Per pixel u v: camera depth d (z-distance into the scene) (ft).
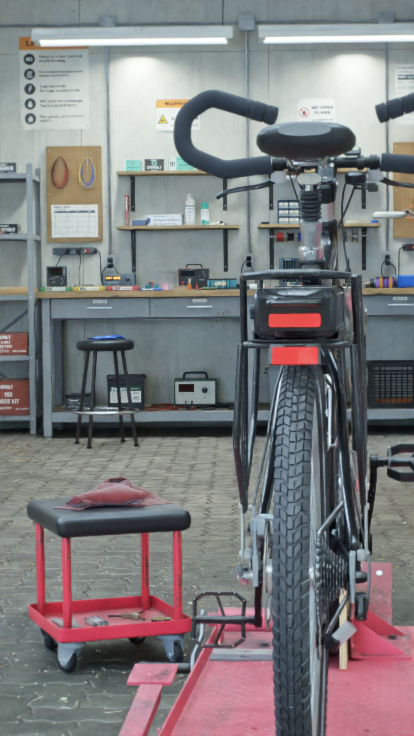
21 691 12.483
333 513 8.574
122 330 35.215
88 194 34.994
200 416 32.924
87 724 11.517
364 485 7.719
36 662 13.438
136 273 35.145
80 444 31.751
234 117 34.934
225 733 9.209
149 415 32.941
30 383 33.812
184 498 23.637
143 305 32.834
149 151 35.004
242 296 7.658
